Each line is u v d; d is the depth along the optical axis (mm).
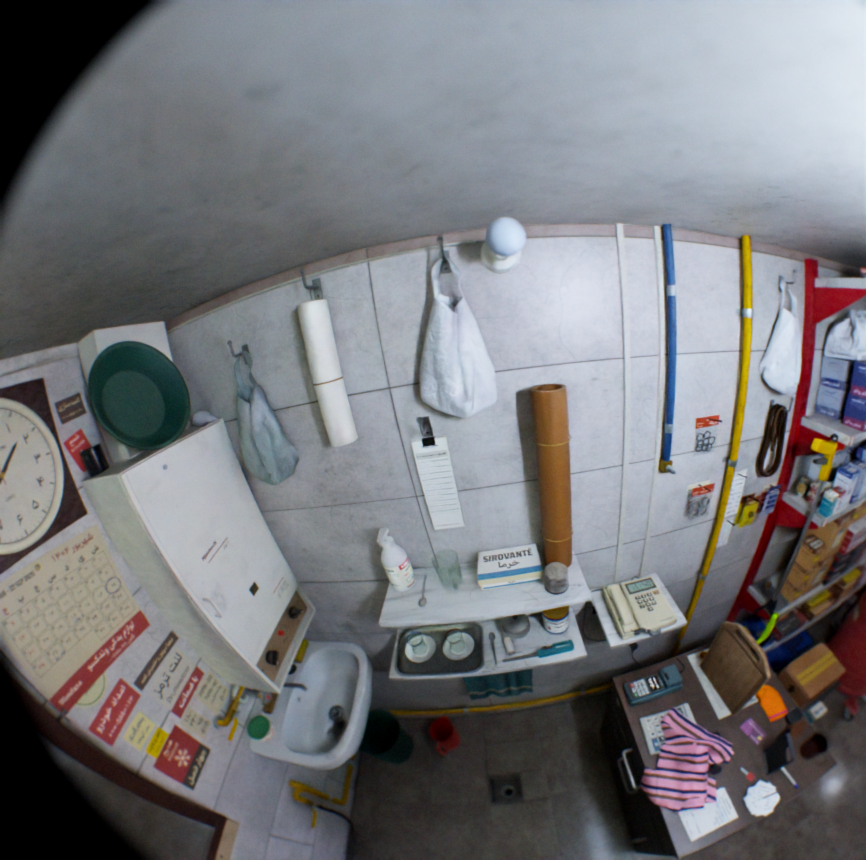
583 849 611
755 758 476
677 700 739
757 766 452
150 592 406
